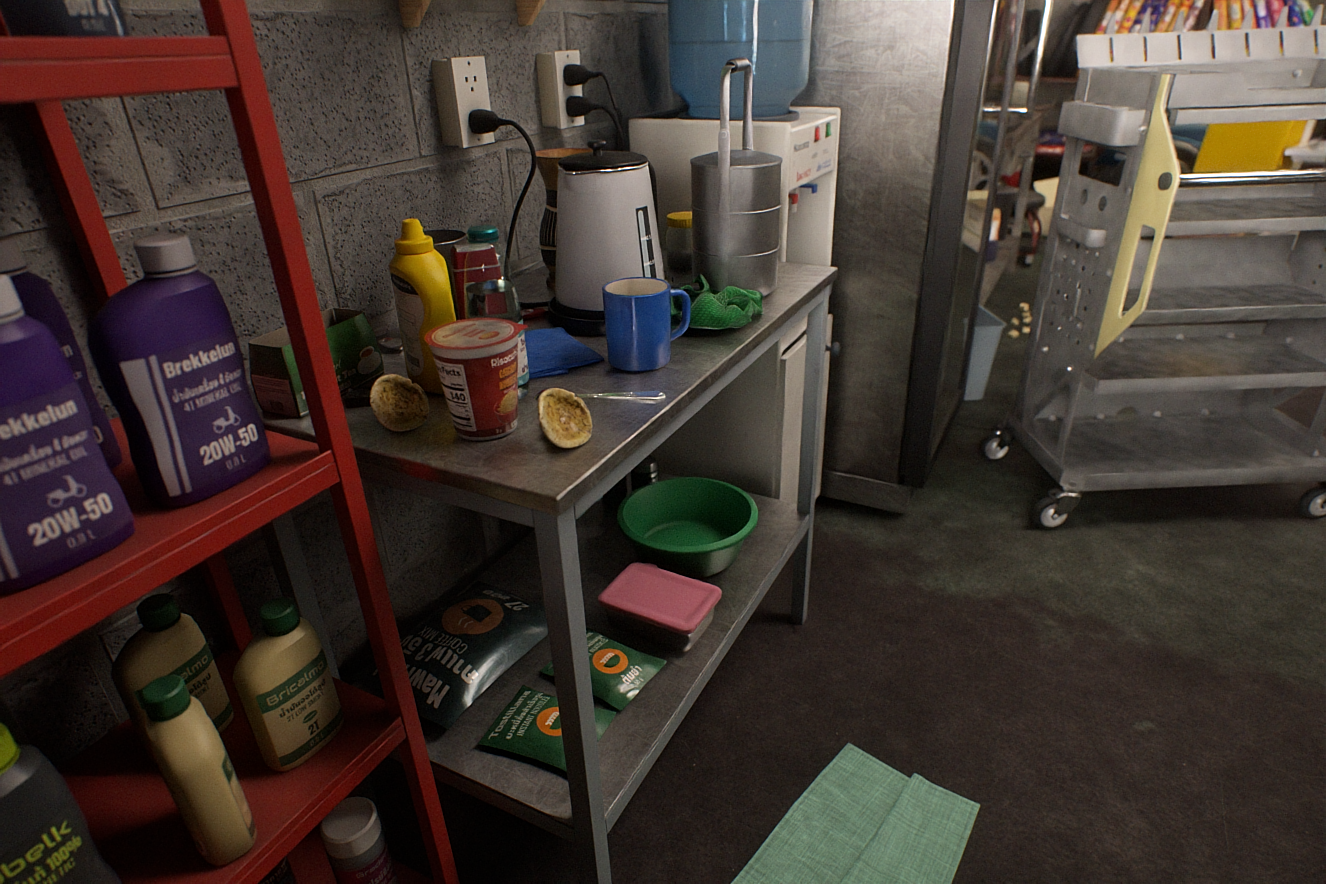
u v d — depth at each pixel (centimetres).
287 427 85.9
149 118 82.6
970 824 127.3
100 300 80.7
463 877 121.5
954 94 156.0
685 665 120.9
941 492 217.0
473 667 114.0
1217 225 168.0
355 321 93.3
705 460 177.2
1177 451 208.8
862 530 201.8
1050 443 206.9
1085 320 187.6
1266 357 202.9
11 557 56.5
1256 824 126.7
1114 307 175.1
